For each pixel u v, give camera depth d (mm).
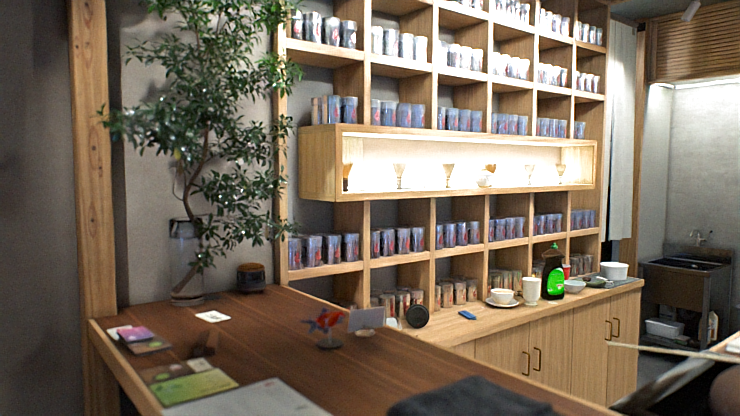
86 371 1323
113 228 1335
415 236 2101
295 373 974
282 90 1473
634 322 2848
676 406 923
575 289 2484
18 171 1262
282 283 1703
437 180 2346
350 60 1852
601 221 3017
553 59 2802
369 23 1858
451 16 2209
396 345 1129
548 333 2307
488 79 2293
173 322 1288
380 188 2098
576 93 2757
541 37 2562
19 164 1263
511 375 969
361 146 2052
